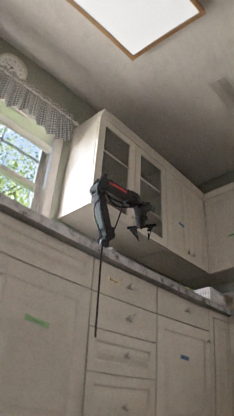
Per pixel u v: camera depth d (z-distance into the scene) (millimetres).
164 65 2591
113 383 1344
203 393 1816
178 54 2493
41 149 2370
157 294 1787
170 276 3013
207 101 2877
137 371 1475
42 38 2399
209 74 2632
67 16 2240
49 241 1357
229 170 3656
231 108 2921
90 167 2236
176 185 3024
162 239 2538
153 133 3250
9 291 1146
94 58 2560
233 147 3347
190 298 1989
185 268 2852
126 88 2808
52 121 2383
